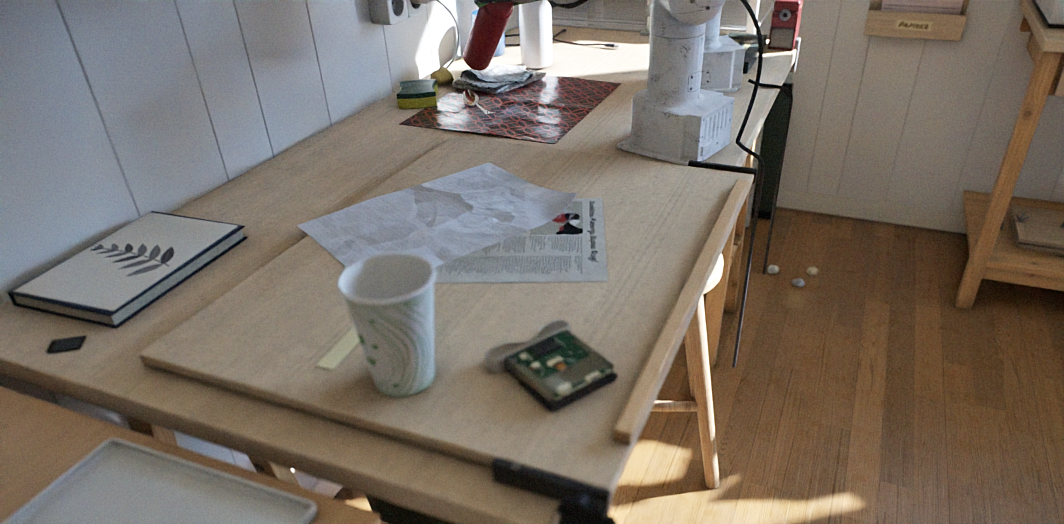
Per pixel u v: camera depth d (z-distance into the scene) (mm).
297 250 866
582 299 763
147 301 804
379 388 644
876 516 1451
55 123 849
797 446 1617
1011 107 2168
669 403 1446
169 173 1006
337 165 1123
